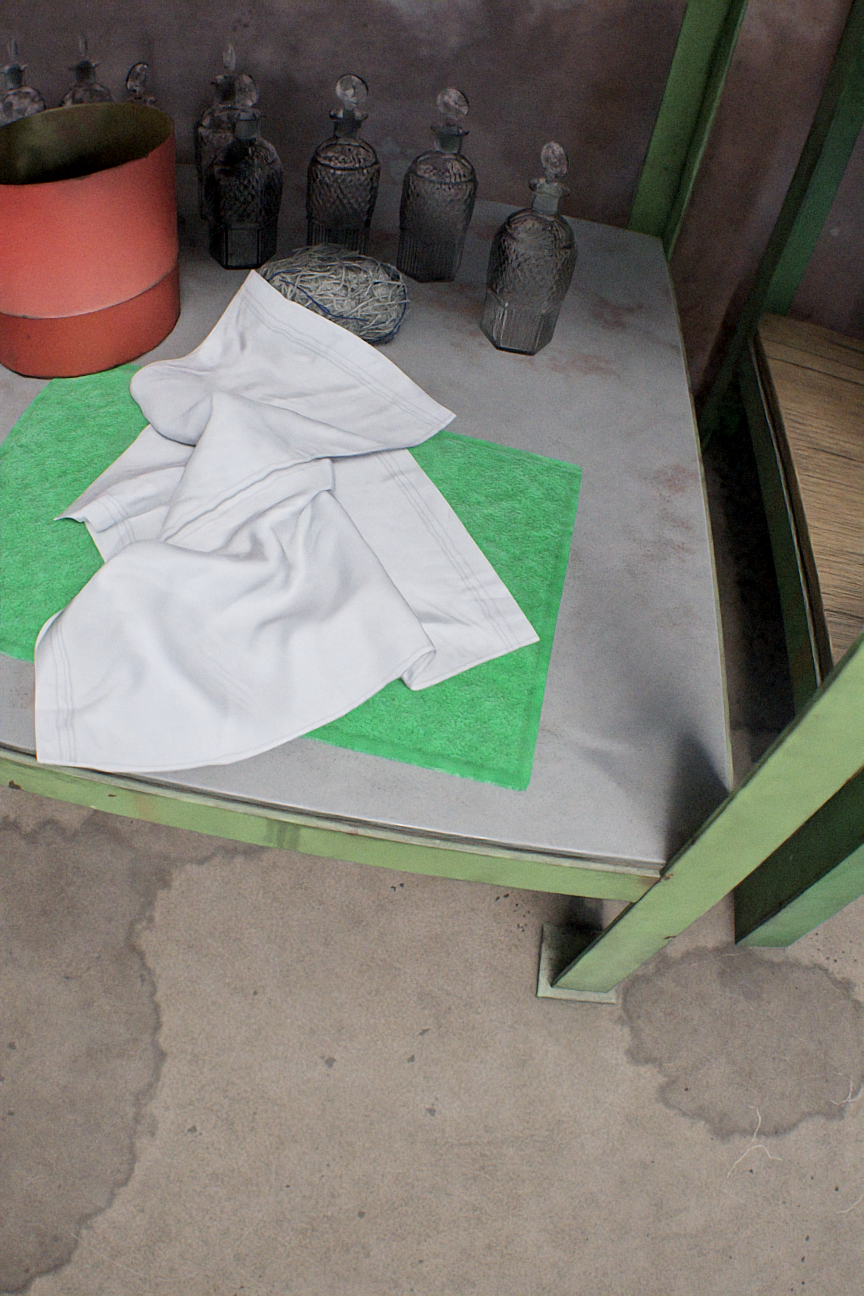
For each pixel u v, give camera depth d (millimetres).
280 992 618
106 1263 473
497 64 786
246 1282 482
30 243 515
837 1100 597
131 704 455
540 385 666
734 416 1028
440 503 571
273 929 647
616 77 778
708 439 1007
